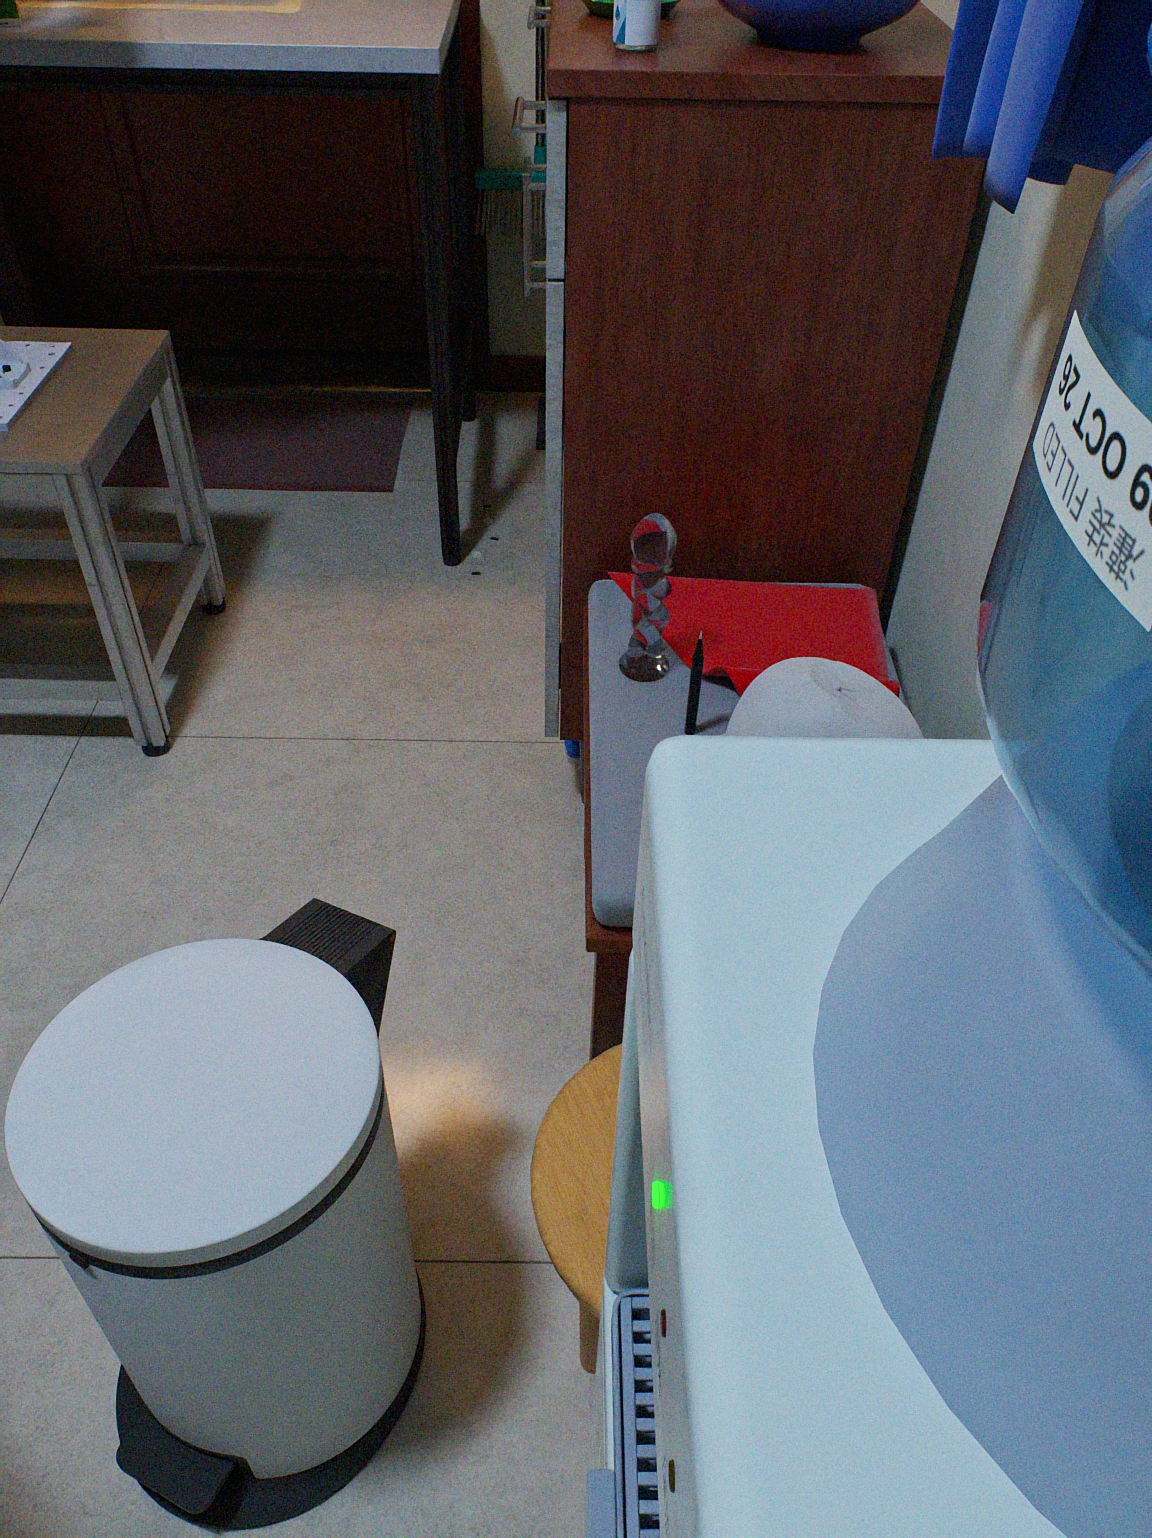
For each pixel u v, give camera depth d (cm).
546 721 152.2
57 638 193.8
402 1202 97.7
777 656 120.7
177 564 185.6
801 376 120.4
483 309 253.7
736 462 126.9
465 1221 120.6
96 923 149.1
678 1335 26.9
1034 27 68.9
